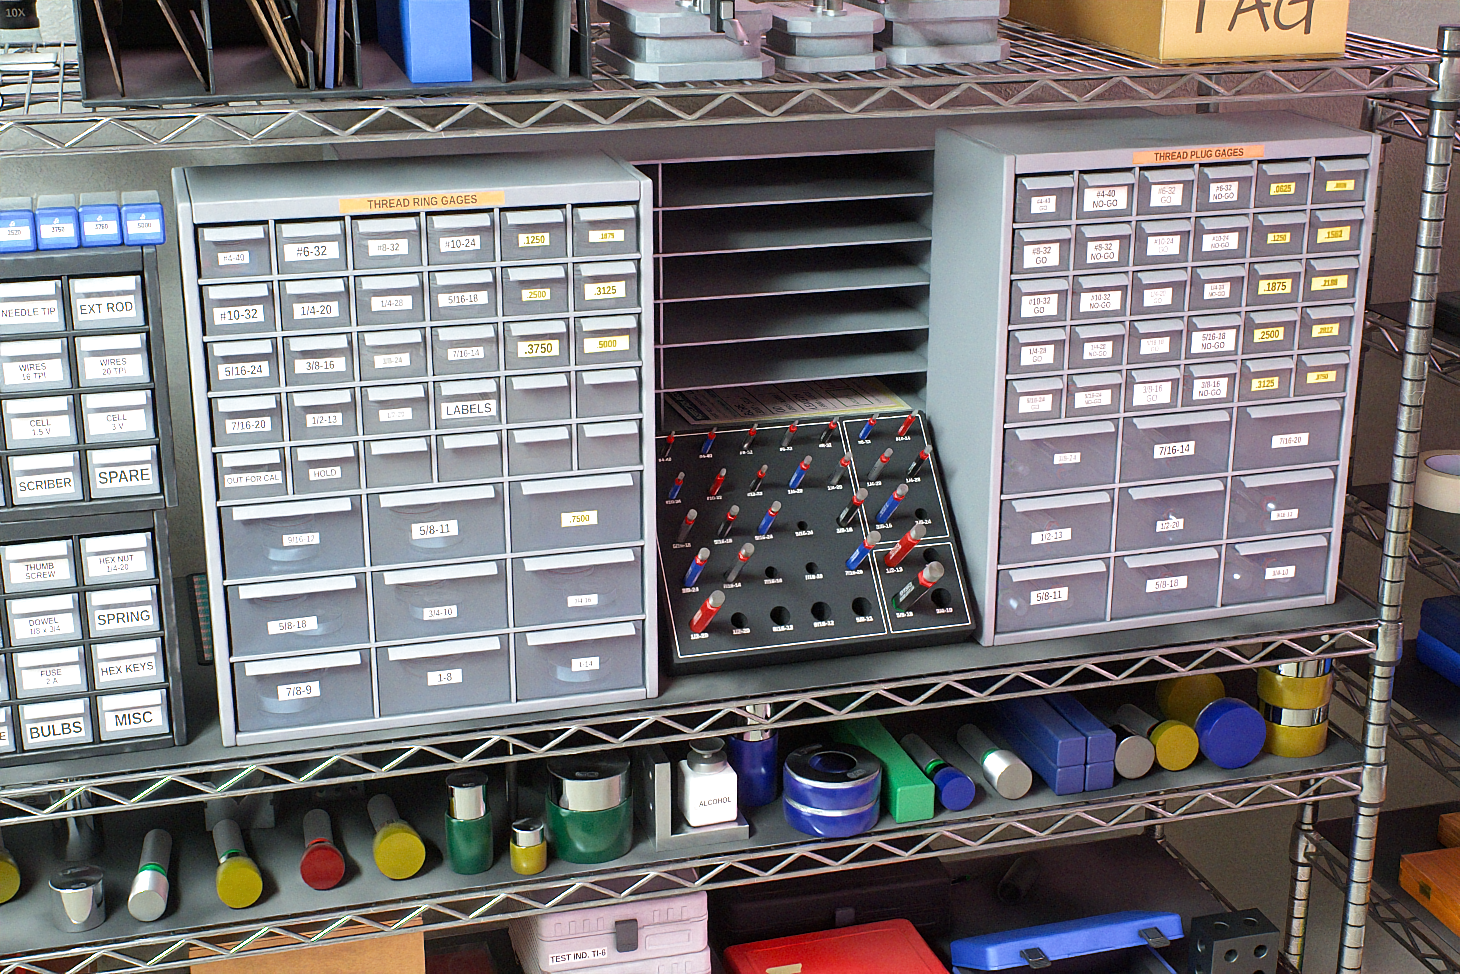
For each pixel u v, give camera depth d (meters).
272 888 1.882
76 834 1.919
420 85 1.670
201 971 1.958
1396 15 2.563
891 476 2.025
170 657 1.772
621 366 1.786
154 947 2.486
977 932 2.403
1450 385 2.755
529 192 1.717
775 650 1.927
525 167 1.792
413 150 1.996
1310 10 1.860
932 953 2.252
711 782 1.949
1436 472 2.325
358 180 1.735
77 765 1.766
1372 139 1.956
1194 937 2.236
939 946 2.375
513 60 1.695
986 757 2.080
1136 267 1.924
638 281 1.778
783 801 2.000
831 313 2.128
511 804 1.953
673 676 1.937
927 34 1.839
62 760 1.775
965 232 1.950
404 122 2.266
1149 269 1.929
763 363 2.115
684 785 1.964
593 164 1.806
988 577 1.980
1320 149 1.942
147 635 1.761
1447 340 2.184
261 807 1.981
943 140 1.979
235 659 1.774
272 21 1.648
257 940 1.963
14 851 1.945
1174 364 1.968
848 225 2.107
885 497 2.014
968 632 1.986
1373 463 2.760
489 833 1.905
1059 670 2.337
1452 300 2.213
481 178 1.744
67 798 1.744
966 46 1.841
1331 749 2.151
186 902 1.859
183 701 1.789
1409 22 2.571
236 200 1.657
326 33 1.644
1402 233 2.662
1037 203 1.875
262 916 1.837
